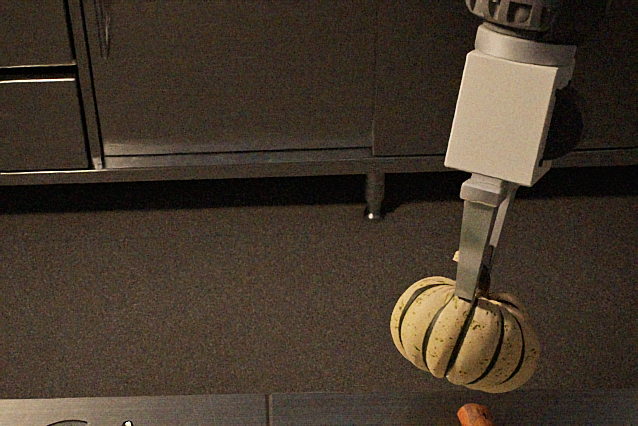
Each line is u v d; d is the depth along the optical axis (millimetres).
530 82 955
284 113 2423
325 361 2354
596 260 2488
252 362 2363
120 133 2464
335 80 2371
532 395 1142
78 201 2696
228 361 2368
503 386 1037
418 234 2566
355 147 2476
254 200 2664
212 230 2610
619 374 2295
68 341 2427
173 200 2680
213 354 2382
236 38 2316
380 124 2401
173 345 2403
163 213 2654
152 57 2347
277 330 2413
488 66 965
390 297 2453
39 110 2390
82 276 2543
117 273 2543
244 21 2292
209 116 2432
